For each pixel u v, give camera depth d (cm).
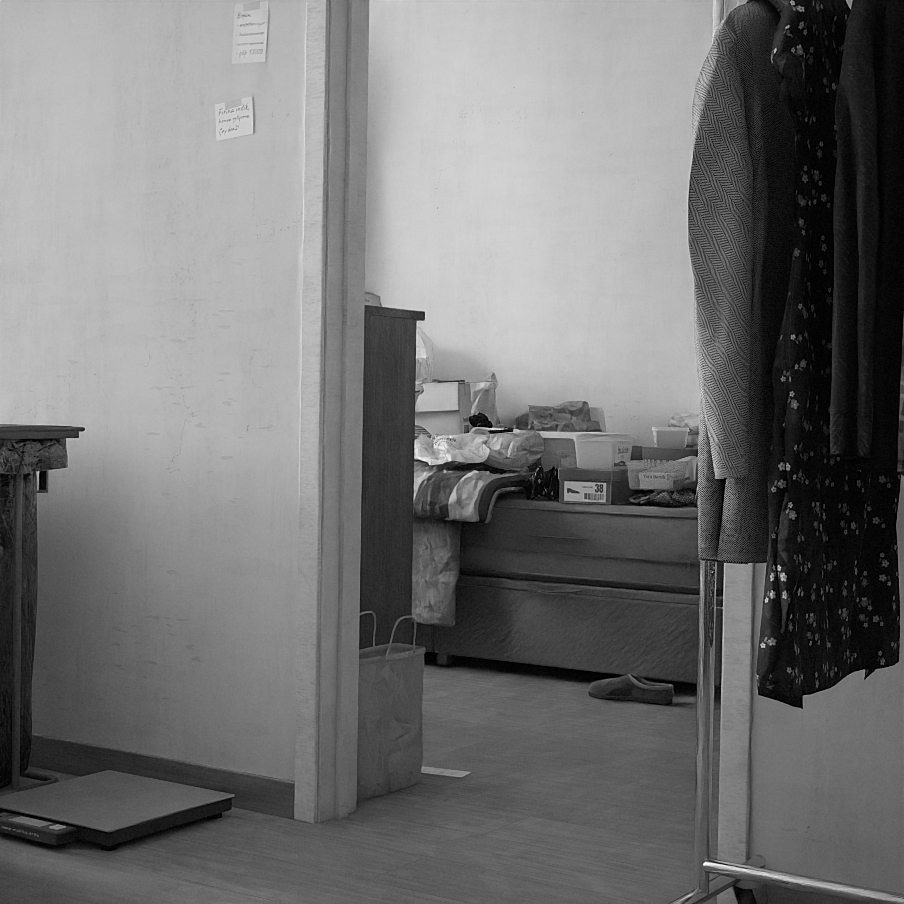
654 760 386.3
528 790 353.2
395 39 679.9
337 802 325.7
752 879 240.6
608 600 485.6
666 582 475.1
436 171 669.1
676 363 608.7
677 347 608.4
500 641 507.4
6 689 334.3
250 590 331.5
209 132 336.1
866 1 206.7
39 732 367.7
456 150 663.3
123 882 279.6
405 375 368.7
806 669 218.6
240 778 332.1
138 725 350.0
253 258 329.8
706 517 222.1
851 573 233.2
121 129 350.5
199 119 337.6
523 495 536.4
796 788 265.5
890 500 246.4
